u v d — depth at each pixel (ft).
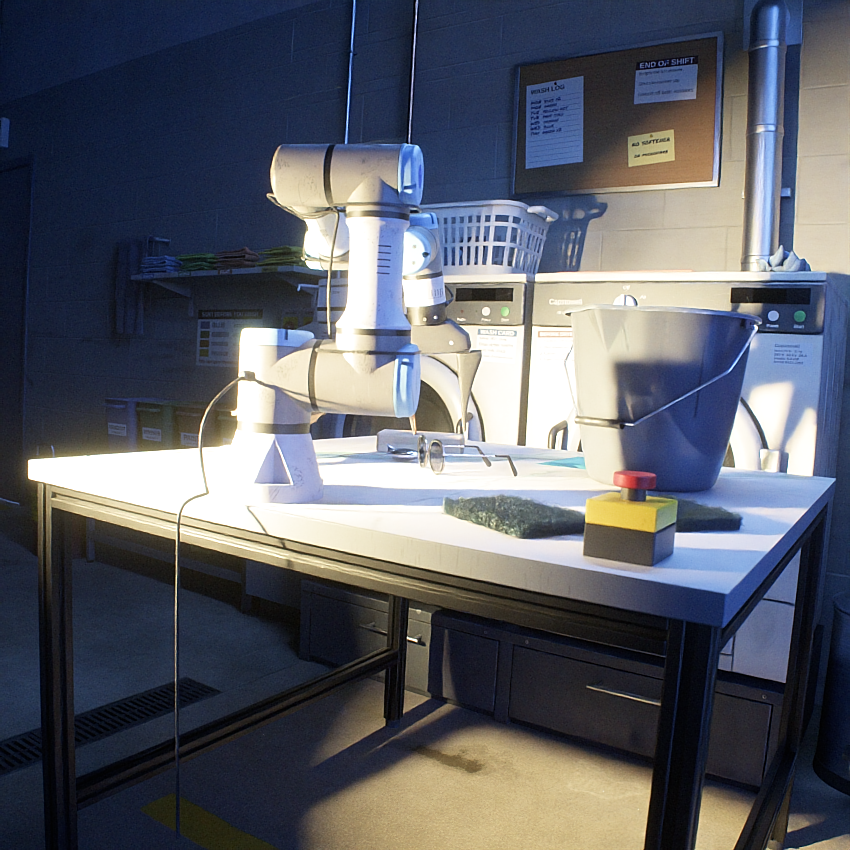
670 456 3.765
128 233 12.860
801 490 4.139
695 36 7.654
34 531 11.341
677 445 3.749
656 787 2.155
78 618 8.772
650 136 7.960
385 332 2.985
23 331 14.688
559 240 8.649
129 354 12.901
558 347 6.386
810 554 4.764
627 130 8.111
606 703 6.198
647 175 8.014
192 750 4.687
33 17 14.523
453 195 9.382
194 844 4.711
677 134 7.820
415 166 2.910
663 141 7.902
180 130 12.094
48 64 14.218
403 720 6.719
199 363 11.897
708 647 2.072
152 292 12.528
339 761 5.923
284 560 2.908
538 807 5.377
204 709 6.681
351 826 5.039
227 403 11.609
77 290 13.723
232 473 3.070
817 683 7.264
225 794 5.330
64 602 3.871
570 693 6.371
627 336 3.730
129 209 12.837
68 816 3.954
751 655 5.596
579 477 4.282
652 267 8.080
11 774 5.330
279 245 10.954
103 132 13.233
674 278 5.836
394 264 3.011
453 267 7.521
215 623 8.970
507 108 8.942
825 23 7.029
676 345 3.652
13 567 10.643
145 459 4.095
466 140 9.257
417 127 9.635
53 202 14.131
